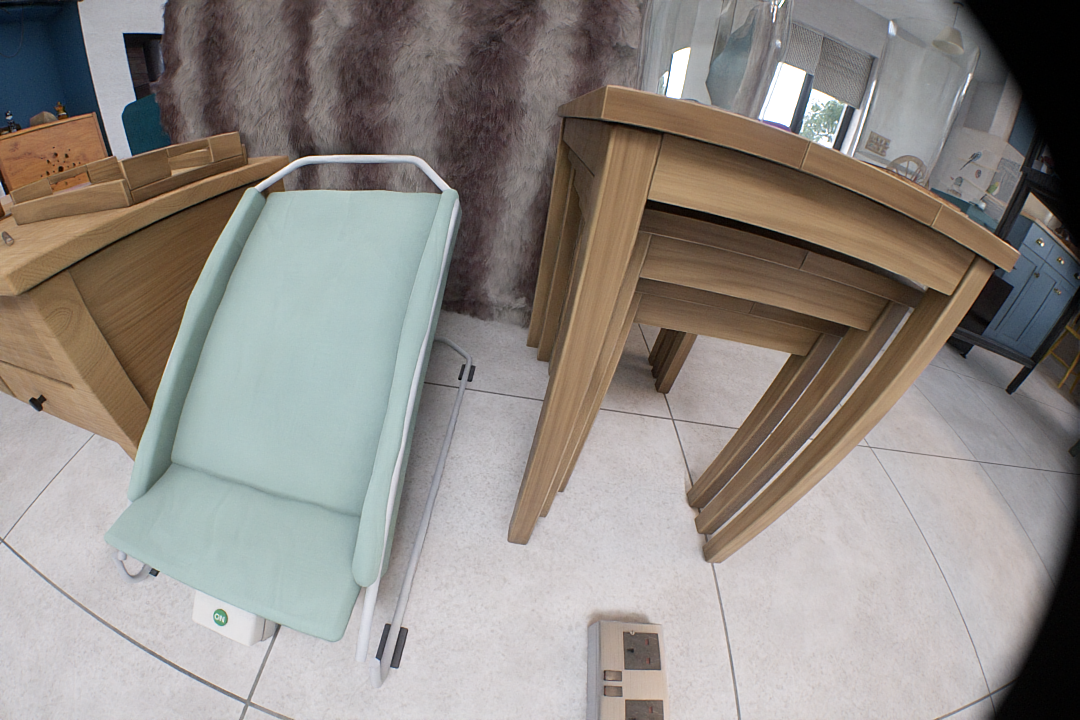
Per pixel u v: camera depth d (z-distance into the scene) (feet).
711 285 0.854
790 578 1.413
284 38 2.046
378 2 1.920
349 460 1.270
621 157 0.570
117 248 1.152
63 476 1.578
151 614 1.162
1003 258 0.397
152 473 1.215
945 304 0.550
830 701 0.938
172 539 1.045
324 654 1.184
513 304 2.999
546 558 1.561
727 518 1.512
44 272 0.829
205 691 0.992
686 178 0.577
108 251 1.113
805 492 1.069
